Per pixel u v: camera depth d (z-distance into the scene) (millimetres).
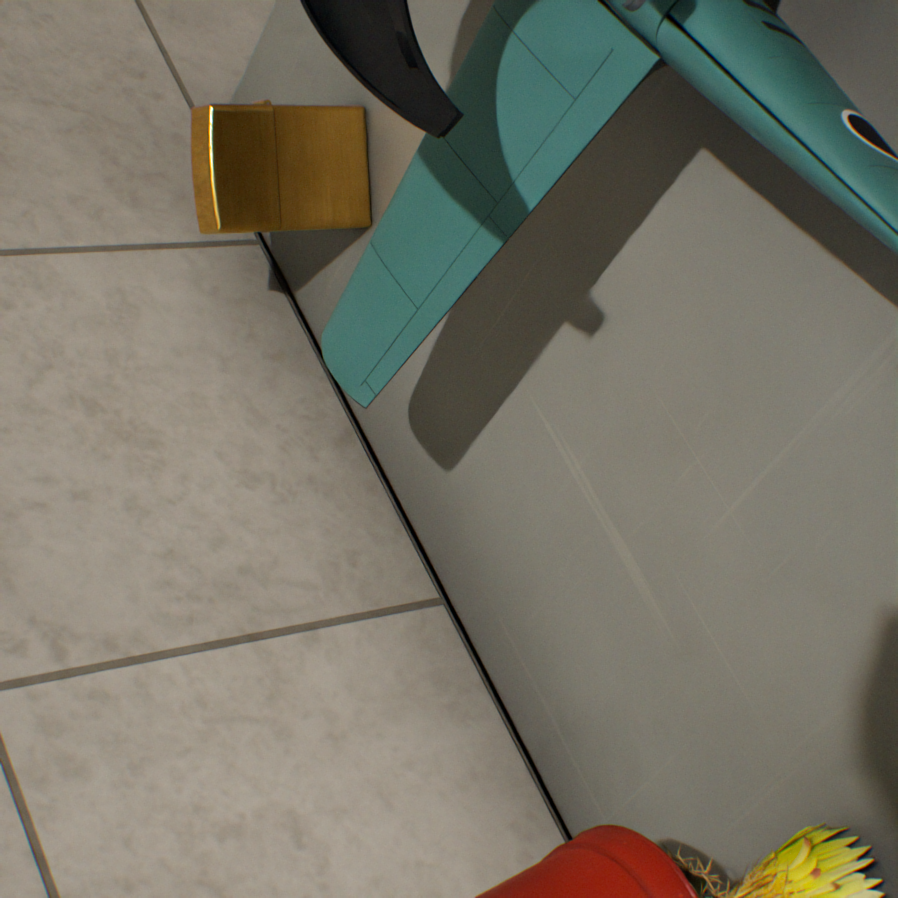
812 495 418
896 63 385
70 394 530
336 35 355
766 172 419
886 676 405
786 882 398
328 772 485
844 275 403
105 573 495
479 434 521
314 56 572
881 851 412
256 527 529
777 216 418
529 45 406
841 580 413
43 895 428
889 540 401
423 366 540
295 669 503
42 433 516
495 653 526
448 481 536
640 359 461
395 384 554
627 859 377
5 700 456
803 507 421
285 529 534
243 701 488
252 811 467
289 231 595
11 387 522
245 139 525
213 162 519
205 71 656
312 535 537
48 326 543
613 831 389
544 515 500
